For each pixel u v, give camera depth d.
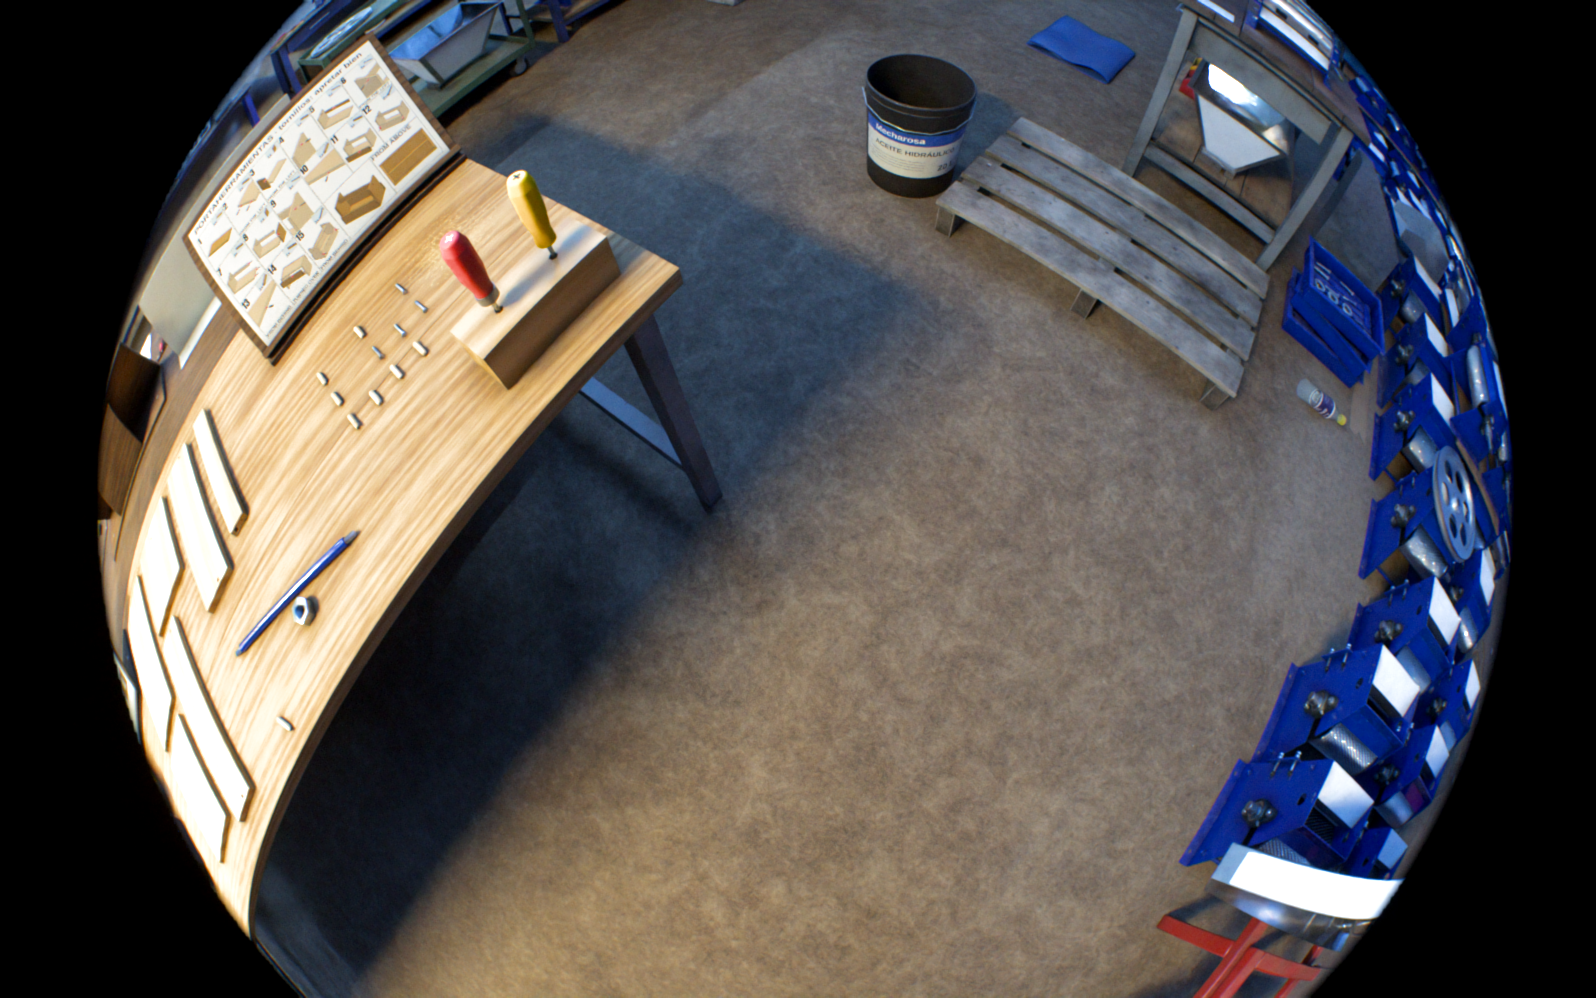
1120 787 1.219
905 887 1.171
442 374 0.689
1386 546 1.261
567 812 1.231
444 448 0.657
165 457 0.682
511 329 0.623
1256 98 1.429
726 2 2.199
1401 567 1.337
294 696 0.560
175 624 0.566
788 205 1.747
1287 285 1.664
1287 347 1.588
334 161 0.664
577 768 1.265
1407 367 1.376
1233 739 1.232
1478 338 0.961
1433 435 1.176
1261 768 1.124
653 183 1.800
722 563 1.410
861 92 1.940
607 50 2.121
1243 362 1.566
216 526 0.633
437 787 1.239
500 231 0.763
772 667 1.335
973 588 1.380
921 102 1.666
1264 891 0.689
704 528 1.437
